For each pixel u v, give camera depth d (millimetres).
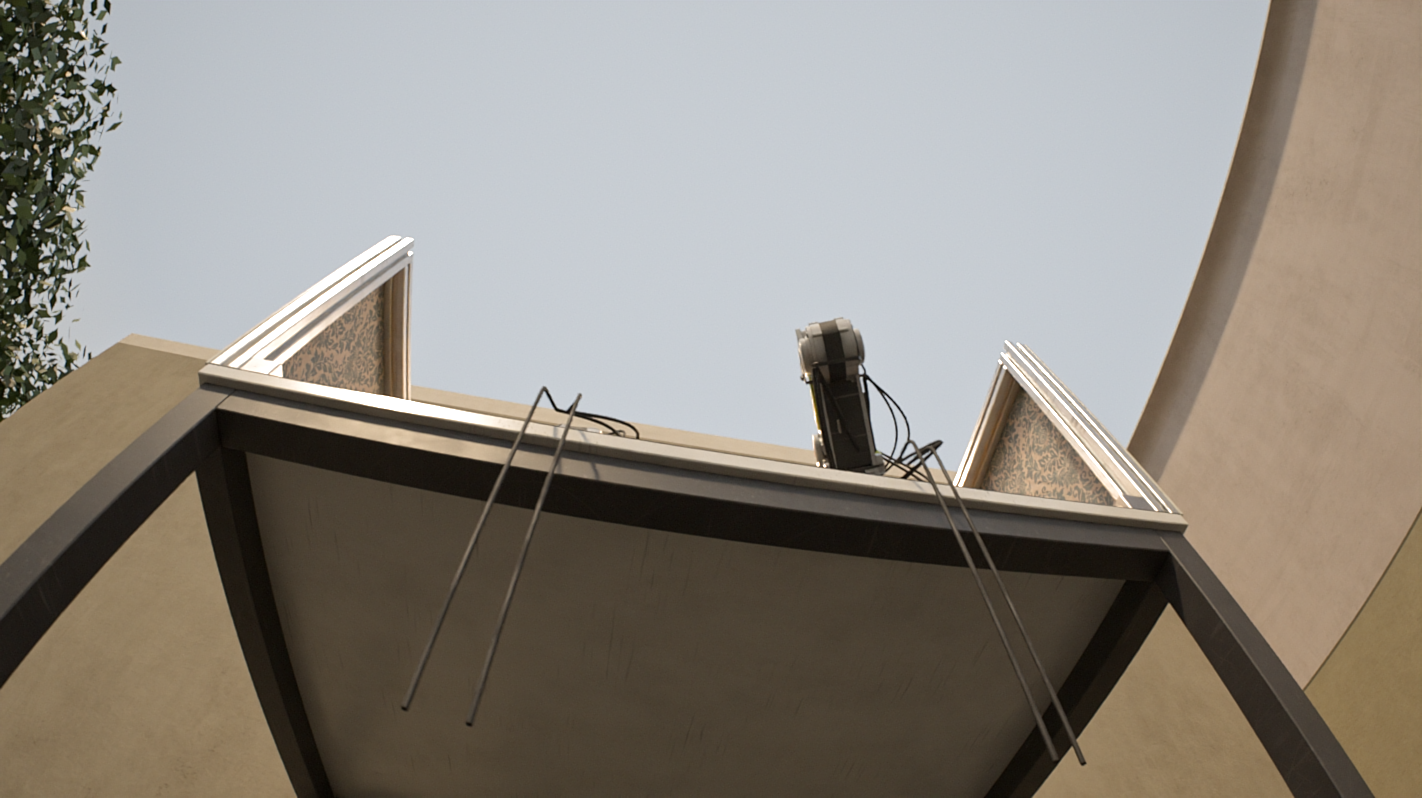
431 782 943
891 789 956
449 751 905
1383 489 1704
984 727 900
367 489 709
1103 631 809
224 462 642
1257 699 529
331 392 672
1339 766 421
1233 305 2603
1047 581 784
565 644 805
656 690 841
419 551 745
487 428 680
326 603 781
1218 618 614
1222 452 2567
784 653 816
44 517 1684
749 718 868
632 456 696
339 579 764
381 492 711
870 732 890
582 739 885
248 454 689
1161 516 766
